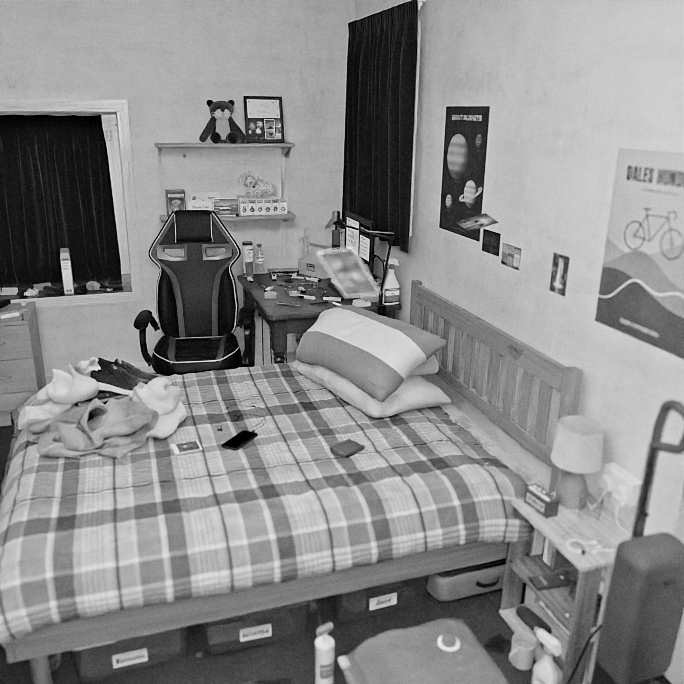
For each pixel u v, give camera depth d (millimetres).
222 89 4217
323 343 3161
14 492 2383
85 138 4369
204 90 4186
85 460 2568
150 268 4422
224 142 4203
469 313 3103
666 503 2120
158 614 2149
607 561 2074
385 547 2241
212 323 4197
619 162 2180
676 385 2038
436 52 3313
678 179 1957
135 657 2239
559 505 2371
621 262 2215
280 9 4178
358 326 3073
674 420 2058
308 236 4696
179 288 4139
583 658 2185
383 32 3744
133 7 3920
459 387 3241
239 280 4465
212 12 4062
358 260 1532
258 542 2142
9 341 3858
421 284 3612
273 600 2275
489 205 2973
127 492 2351
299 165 4521
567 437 2257
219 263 4159
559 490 2358
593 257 2347
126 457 2586
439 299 3357
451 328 3302
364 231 3756
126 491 2355
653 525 2183
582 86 2319
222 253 4155
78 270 4591
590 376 2421
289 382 3314
